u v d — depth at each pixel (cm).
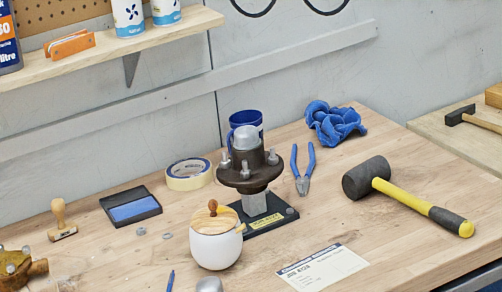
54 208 205.0
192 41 228.9
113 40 209.3
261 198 201.6
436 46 263.9
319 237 193.5
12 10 196.4
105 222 211.5
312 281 179.2
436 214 189.9
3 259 181.2
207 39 230.7
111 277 190.7
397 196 198.3
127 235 204.9
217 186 219.6
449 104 271.0
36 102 214.5
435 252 182.8
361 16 249.9
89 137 222.4
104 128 223.7
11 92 211.3
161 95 225.9
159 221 208.5
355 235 192.3
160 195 219.5
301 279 180.3
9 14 195.7
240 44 235.2
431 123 260.4
